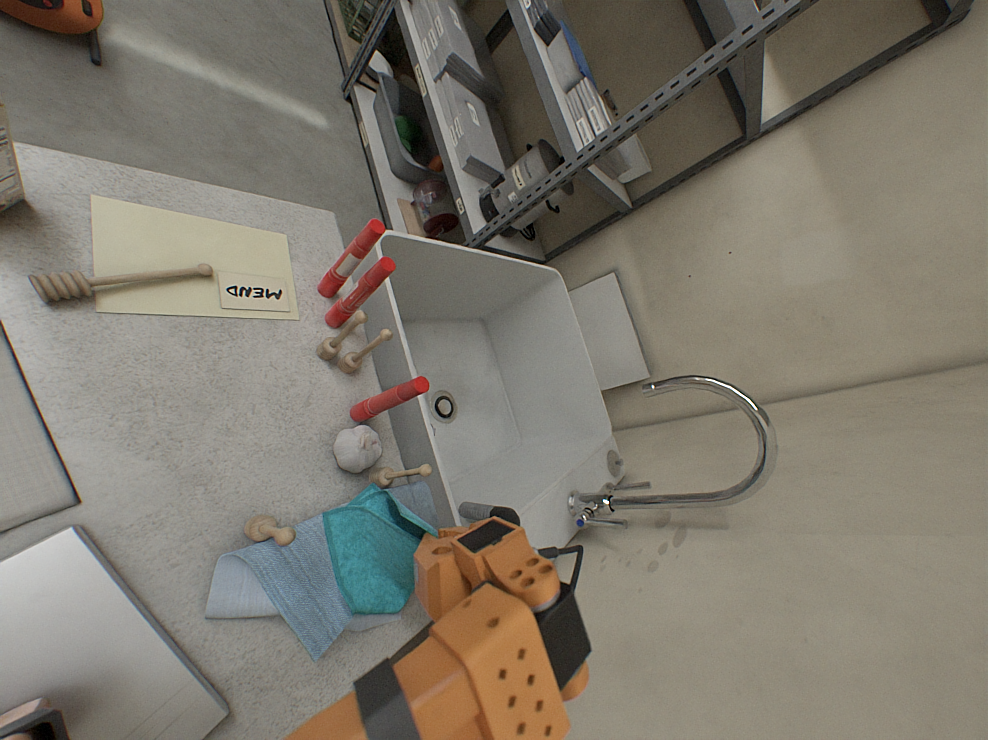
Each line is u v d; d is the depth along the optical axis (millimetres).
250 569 260
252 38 1266
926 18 736
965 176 742
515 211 1025
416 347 826
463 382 916
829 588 317
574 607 129
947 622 245
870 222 862
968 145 731
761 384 1084
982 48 692
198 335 280
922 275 814
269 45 1318
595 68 1265
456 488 728
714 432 959
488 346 1040
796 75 907
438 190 1498
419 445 449
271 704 247
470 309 926
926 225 796
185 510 244
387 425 397
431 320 887
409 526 316
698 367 1202
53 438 204
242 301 311
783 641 281
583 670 127
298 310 353
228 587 241
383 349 475
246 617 252
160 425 246
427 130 1753
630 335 1288
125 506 220
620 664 314
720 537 463
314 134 1377
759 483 425
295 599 263
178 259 281
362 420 365
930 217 790
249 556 244
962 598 259
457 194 1174
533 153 1048
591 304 1346
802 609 305
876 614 274
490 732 94
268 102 1250
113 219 254
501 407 1007
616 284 1296
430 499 399
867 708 211
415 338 831
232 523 263
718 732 229
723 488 605
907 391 756
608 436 834
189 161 991
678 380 474
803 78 898
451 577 174
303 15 1503
